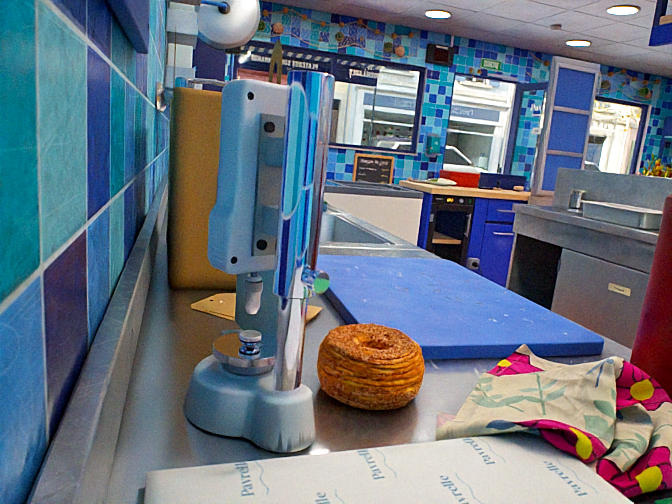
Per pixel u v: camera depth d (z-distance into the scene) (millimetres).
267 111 320
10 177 166
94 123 324
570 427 314
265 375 360
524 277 2538
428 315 593
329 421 373
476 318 599
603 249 1935
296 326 324
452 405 415
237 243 326
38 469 210
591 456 312
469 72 6120
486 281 791
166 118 1781
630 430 356
